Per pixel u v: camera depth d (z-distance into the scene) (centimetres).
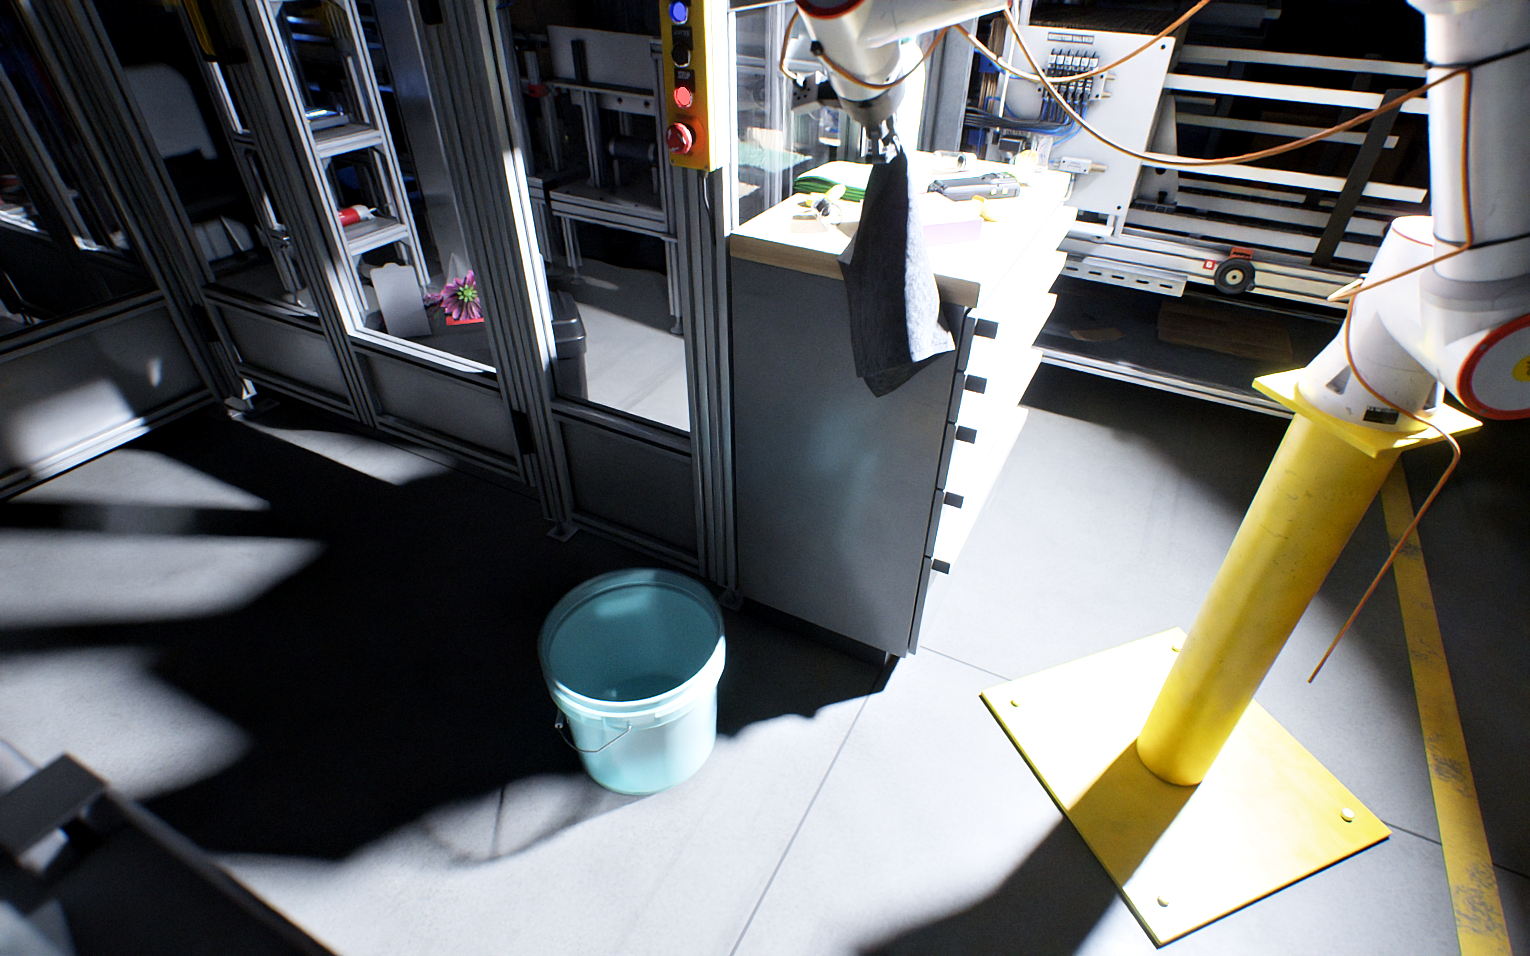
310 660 159.1
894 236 101.5
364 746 143.4
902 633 150.3
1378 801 139.1
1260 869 127.4
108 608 169.3
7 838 34.5
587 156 324.1
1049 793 138.9
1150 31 185.8
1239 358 230.5
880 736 147.6
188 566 180.3
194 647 161.2
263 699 151.2
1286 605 111.6
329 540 188.7
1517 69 61.2
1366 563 190.4
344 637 164.2
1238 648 118.4
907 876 126.5
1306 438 99.9
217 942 33.6
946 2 68.3
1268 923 121.8
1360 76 215.5
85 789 36.4
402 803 134.6
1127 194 197.9
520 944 116.9
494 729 147.0
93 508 196.3
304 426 228.5
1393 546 195.8
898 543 138.3
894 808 135.9
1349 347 91.6
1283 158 327.1
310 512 197.0
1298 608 112.2
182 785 136.4
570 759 142.2
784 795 137.4
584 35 271.5
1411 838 133.7
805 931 119.3
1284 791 138.8
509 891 123.1
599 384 252.1
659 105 238.2
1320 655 166.3
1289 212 221.8
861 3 67.7
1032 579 183.2
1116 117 190.0
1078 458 224.2
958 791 138.8
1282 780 140.6
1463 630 173.2
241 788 136.2
